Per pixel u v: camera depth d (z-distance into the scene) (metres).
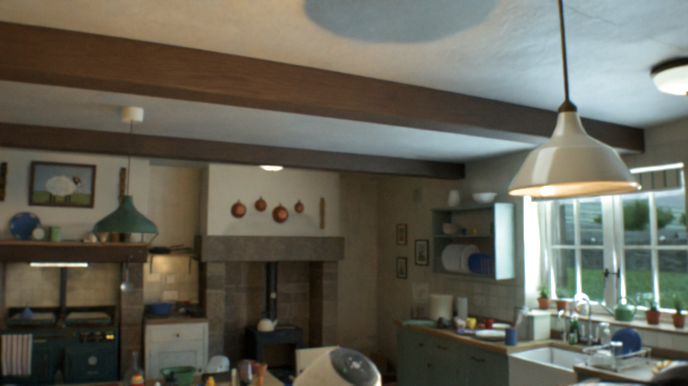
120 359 4.609
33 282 4.643
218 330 5.037
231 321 5.490
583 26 1.732
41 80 1.807
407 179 5.936
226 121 3.254
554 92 2.544
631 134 3.267
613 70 2.184
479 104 2.645
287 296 5.816
